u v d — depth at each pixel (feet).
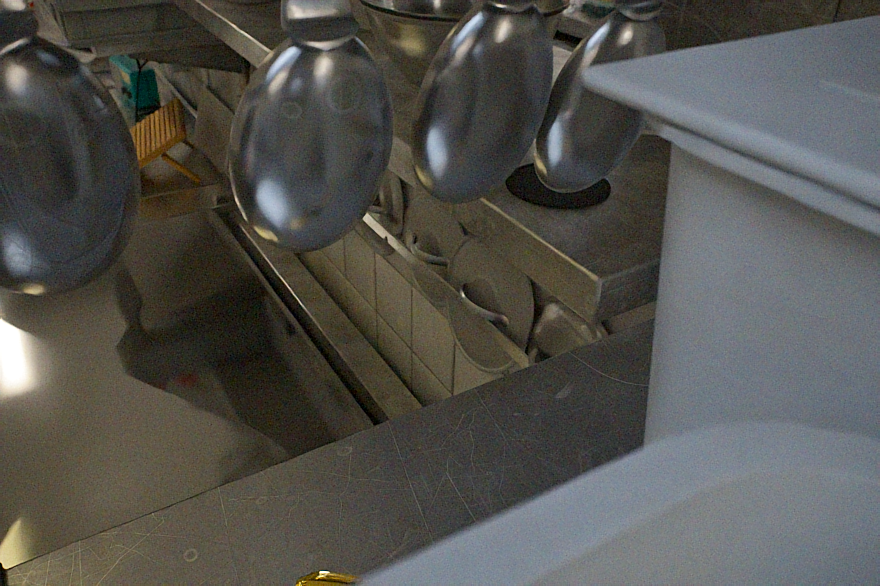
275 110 0.833
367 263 4.920
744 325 0.574
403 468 1.429
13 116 0.683
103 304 4.733
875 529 0.369
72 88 0.713
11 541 3.212
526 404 1.593
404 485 1.393
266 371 4.236
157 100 8.369
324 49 0.816
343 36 0.825
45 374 4.126
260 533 1.294
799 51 0.645
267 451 3.698
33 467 3.559
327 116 0.851
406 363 4.808
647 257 1.911
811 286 0.509
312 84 0.827
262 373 4.218
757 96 0.536
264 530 1.299
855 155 0.445
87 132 0.736
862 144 0.460
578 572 0.328
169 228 5.674
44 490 3.445
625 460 0.366
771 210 0.516
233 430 3.807
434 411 1.568
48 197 0.743
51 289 0.857
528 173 2.327
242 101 0.844
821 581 0.395
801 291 0.517
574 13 13.381
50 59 0.695
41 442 3.694
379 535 1.295
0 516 3.322
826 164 0.441
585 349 1.763
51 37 10.399
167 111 7.047
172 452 3.668
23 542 3.210
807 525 0.382
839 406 0.523
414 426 1.528
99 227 0.810
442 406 1.582
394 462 1.442
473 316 3.473
